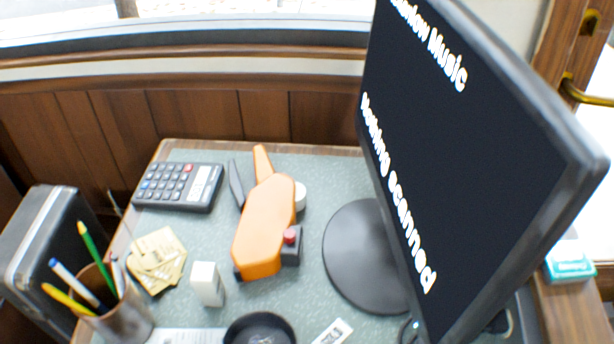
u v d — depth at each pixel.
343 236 0.555
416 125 0.380
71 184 0.997
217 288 0.467
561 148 0.184
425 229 0.365
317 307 0.493
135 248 0.522
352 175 0.663
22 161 0.949
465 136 0.287
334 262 0.528
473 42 0.266
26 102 0.796
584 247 0.376
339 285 0.504
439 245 0.335
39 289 0.623
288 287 0.514
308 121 0.787
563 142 0.182
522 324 0.376
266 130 0.811
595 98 0.661
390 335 0.463
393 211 0.454
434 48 0.329
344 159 0.691
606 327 0.322
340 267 0.521
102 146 0.881
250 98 0.758
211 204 0.603
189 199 0.600
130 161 0.909
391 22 0.432
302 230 0.543
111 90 0.762
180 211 0.603
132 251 0.538
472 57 0.269
